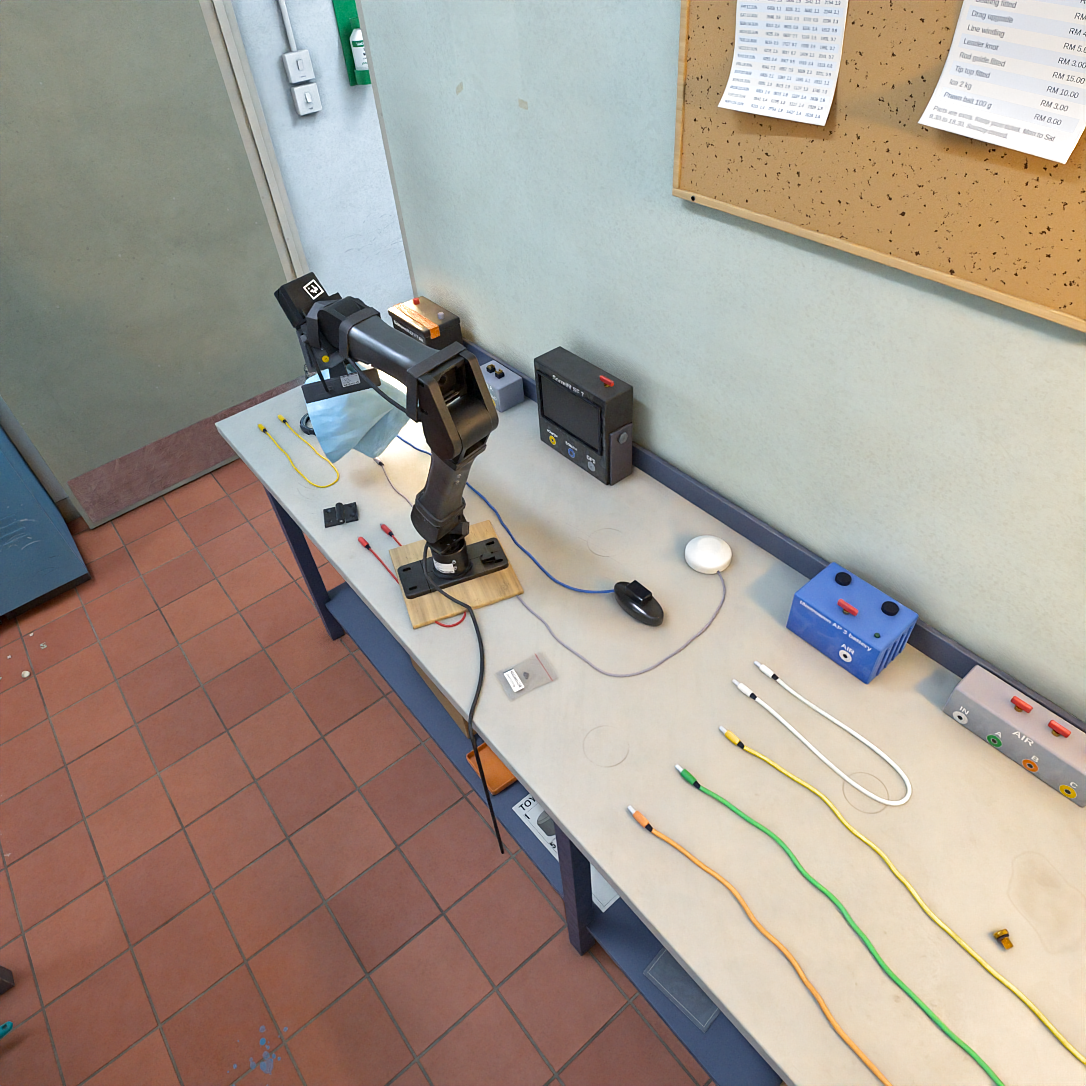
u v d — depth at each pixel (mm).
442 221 1637
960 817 927
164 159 2242
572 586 1261
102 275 2293
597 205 1221
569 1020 1476
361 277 2996
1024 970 798
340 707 2063
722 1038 1302
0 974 1552
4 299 2152
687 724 1054
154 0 2021
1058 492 844
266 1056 1462
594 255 1290
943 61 708
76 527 2714
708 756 1016
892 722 1032
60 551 2318
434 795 1853
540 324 1531
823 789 969
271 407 1735
